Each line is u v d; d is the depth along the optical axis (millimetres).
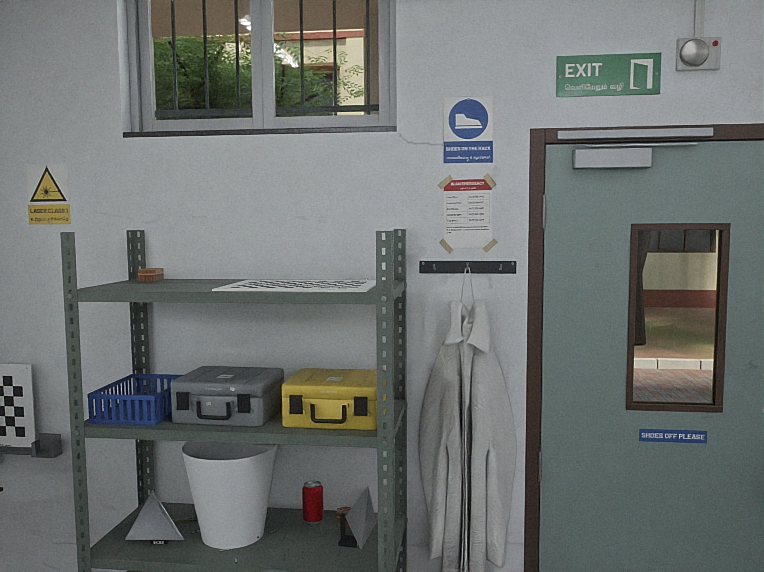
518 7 2040
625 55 2014
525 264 2110
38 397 2361
